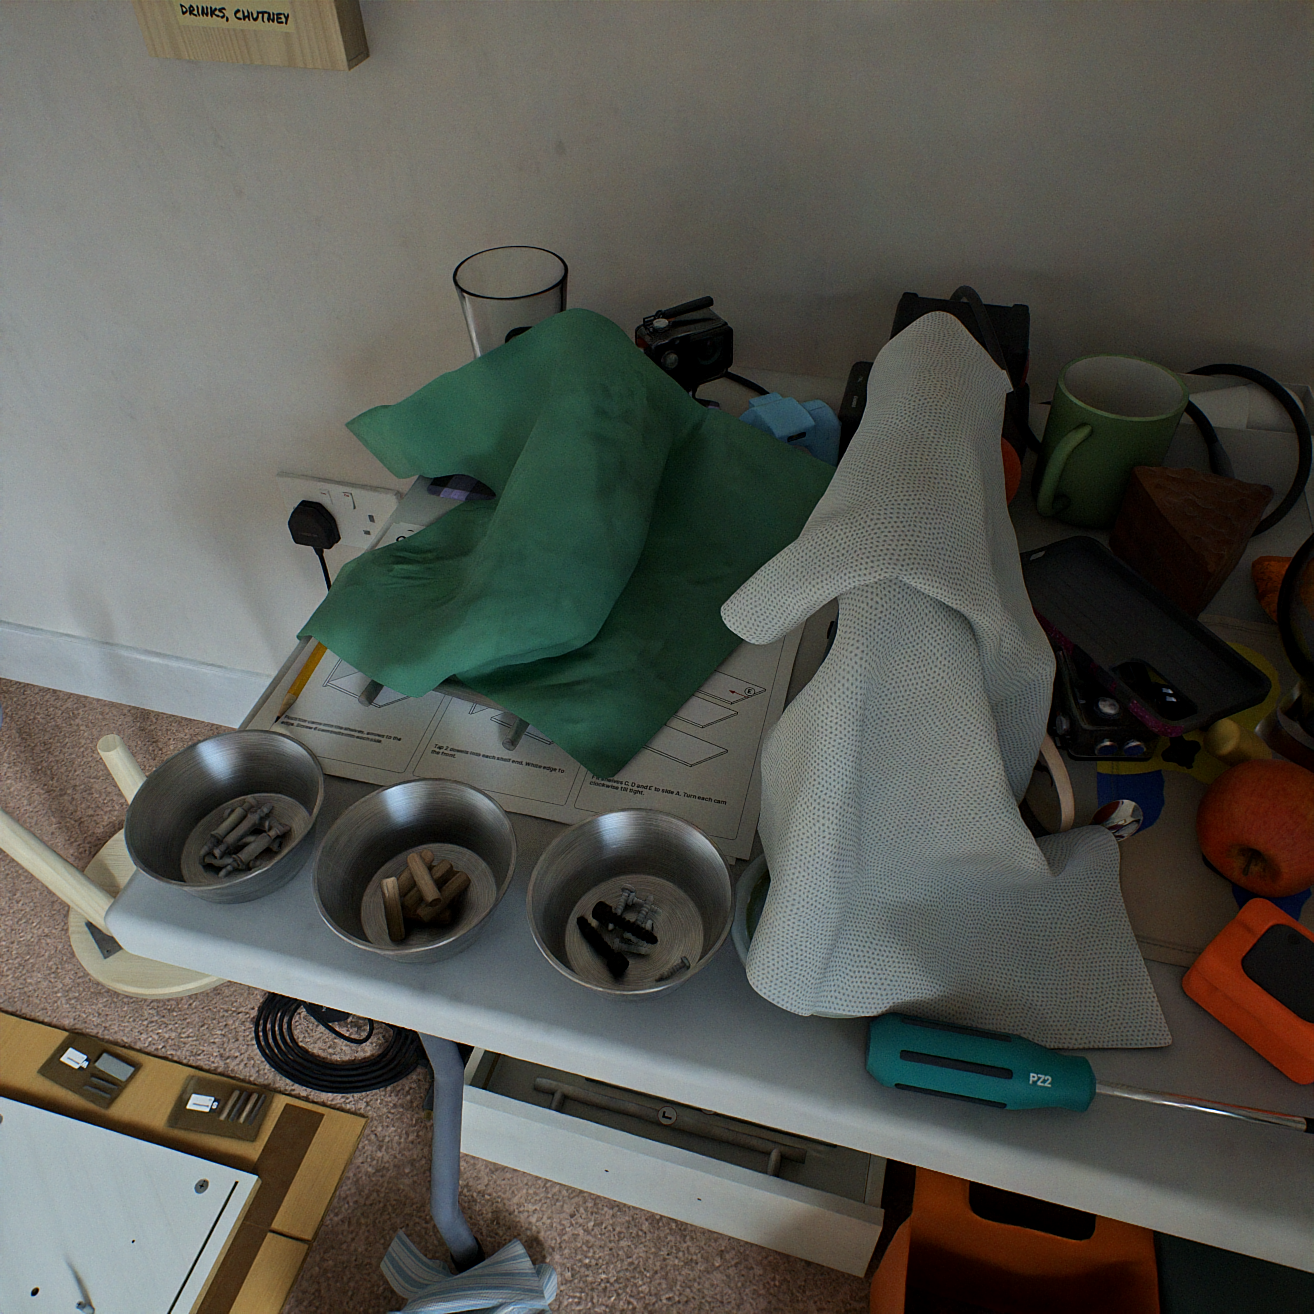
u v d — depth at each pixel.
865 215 0.811
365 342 1.023
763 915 0.438
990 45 0.710
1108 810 0.559
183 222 0.982
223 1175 1.103
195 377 1.115
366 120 0.865
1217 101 0.698
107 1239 1.062
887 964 0.467
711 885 0.512
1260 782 0.501
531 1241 1.074
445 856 0.551
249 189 0.939
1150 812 0.563
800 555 0.419
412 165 0.882
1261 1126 0.450
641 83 0.787
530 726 0.613
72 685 1.606
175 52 0.829
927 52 0.723
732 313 0.898
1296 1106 0.456
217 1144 1.141
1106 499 0.708
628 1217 1.088
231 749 0.566
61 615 1.506
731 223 0.843
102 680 1.572
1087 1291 0.943
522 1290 0.987
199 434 1.173
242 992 1.270
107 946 1.290
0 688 1.631
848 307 0.867
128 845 0.514
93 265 1.047
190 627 1.441
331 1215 1.094
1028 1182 0.451
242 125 0.898
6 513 1.371
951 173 0.773
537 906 0.493
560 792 0.579
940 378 0.460
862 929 0.471
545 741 0.605
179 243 1.000
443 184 0.886
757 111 0.779
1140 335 0.819
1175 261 0.774
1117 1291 0.915
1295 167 0.712
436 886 0.516
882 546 0.401
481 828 0.541
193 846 0.558
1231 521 0.627
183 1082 1.189
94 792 1.486
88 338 1.117
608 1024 0.487
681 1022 0.487
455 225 0.910
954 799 0.448
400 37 0.811
